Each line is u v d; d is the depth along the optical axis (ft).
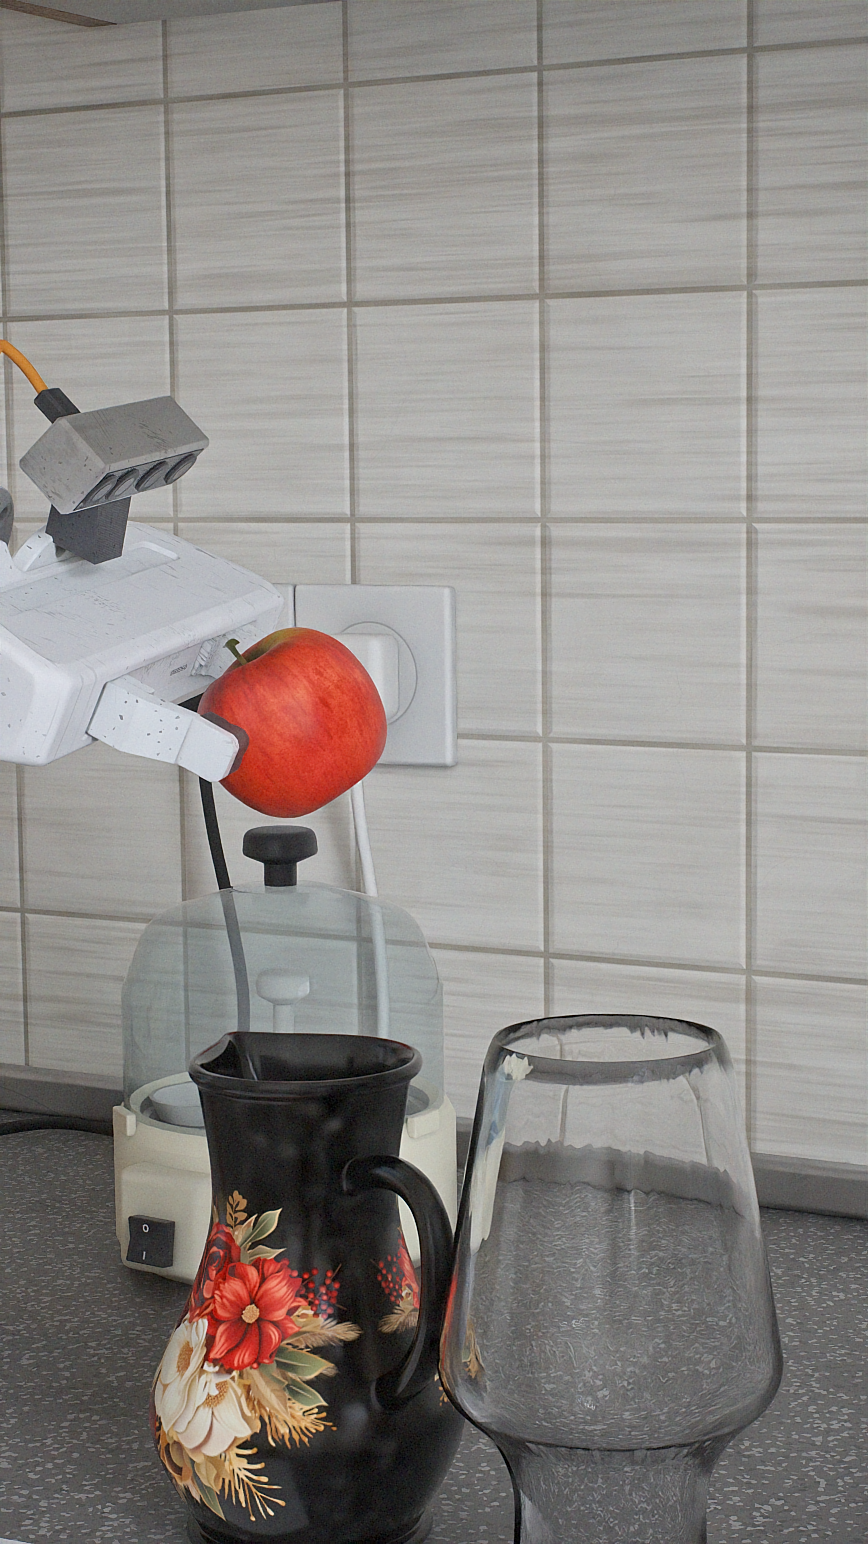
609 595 4.008
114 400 4.389
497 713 4.118
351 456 4.191
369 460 4.176
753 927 3.956
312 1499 2.610
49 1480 2.921
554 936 4.113
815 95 3.775
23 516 4.501
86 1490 2.891
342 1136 2.629
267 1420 2.605
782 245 3.822
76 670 2.981
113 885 4.495
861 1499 2.841
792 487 3.854
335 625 4.201
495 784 4.133
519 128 3.995
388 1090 2.651
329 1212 2.643
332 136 4.146
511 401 4.050
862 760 3.848
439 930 4.208
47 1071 4.557
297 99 4.168
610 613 4.010
